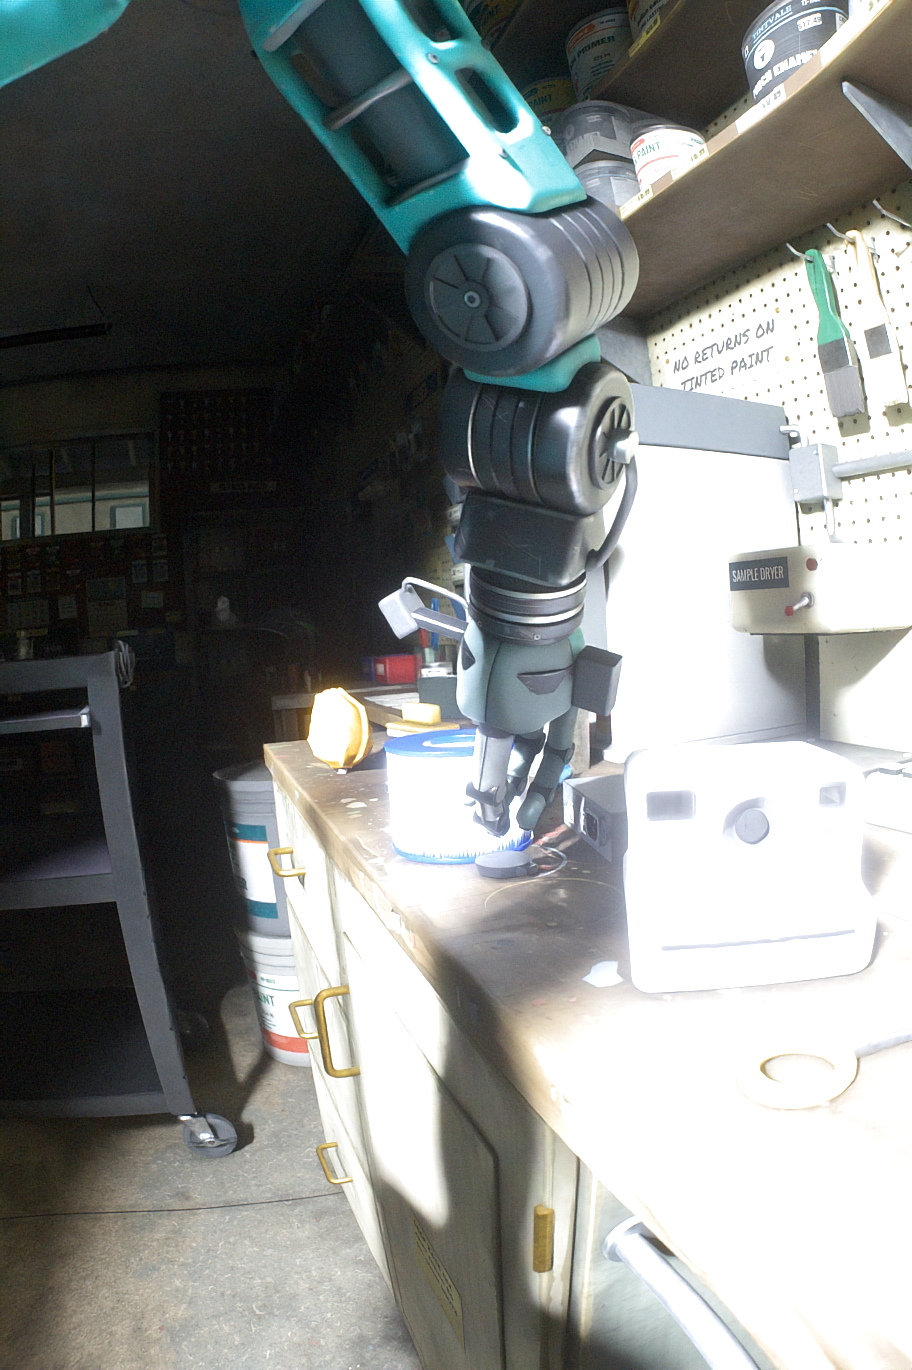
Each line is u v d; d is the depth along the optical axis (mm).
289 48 223
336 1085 911
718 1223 159
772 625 712
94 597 4179
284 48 222
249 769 1798
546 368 294
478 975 347
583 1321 291
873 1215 144
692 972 298
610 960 350
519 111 241
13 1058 1307
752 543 885
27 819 1644
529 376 301
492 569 365
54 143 1750
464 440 330
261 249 2916
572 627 380
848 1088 207
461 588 2052
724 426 860
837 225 734
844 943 284
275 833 1648
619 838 493
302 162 2224
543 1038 283
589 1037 280
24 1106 1143
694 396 844
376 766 920
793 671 918
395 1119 563
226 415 4367
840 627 634
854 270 685
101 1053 1395
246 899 1704
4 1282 865
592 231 265
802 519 922
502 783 419
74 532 4240
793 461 875
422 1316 608
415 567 2496
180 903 2936
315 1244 1042
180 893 3061
